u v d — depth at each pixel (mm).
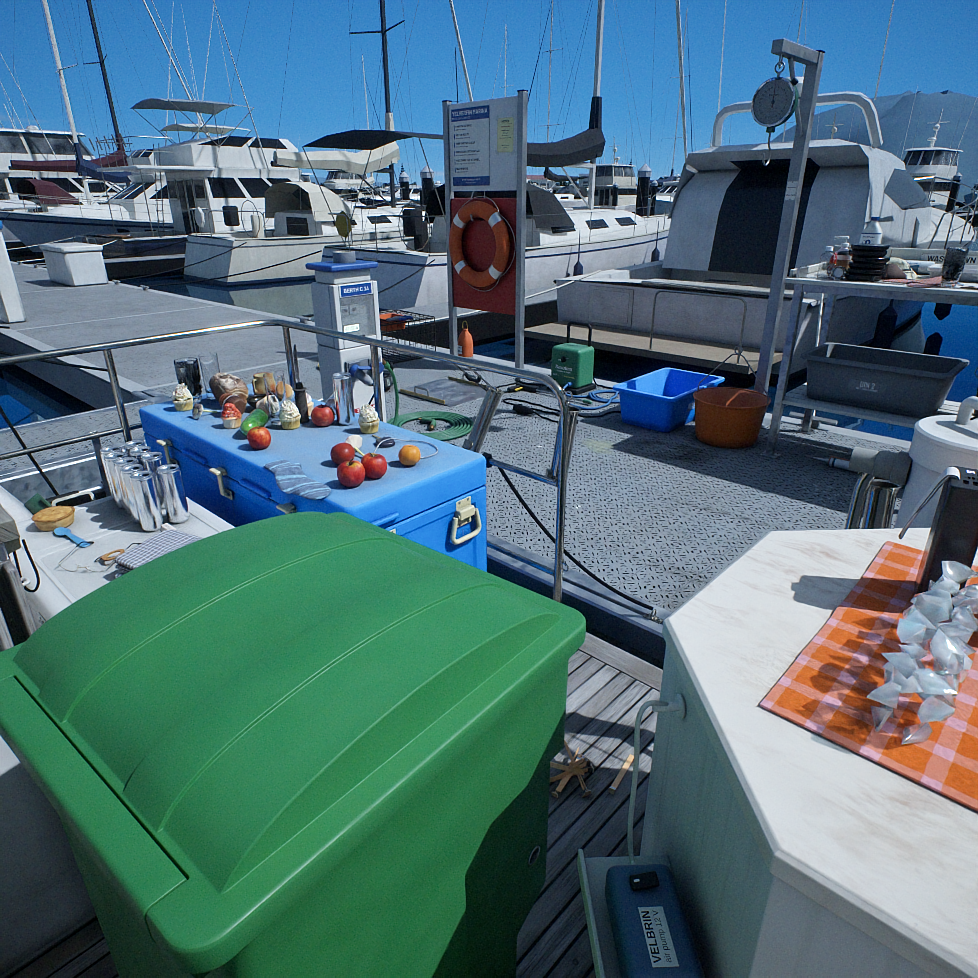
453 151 4899
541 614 770
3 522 953
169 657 683
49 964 1183
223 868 503
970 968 436
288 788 536
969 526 741
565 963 1178
